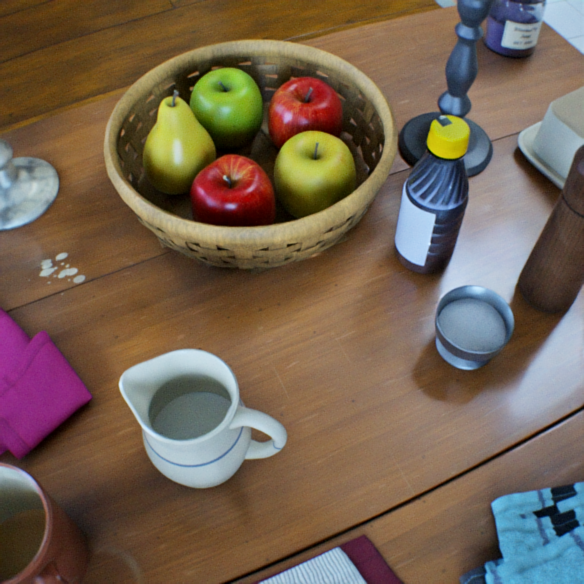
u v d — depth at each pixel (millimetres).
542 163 667
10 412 514
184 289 590
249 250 553
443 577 444
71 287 594
